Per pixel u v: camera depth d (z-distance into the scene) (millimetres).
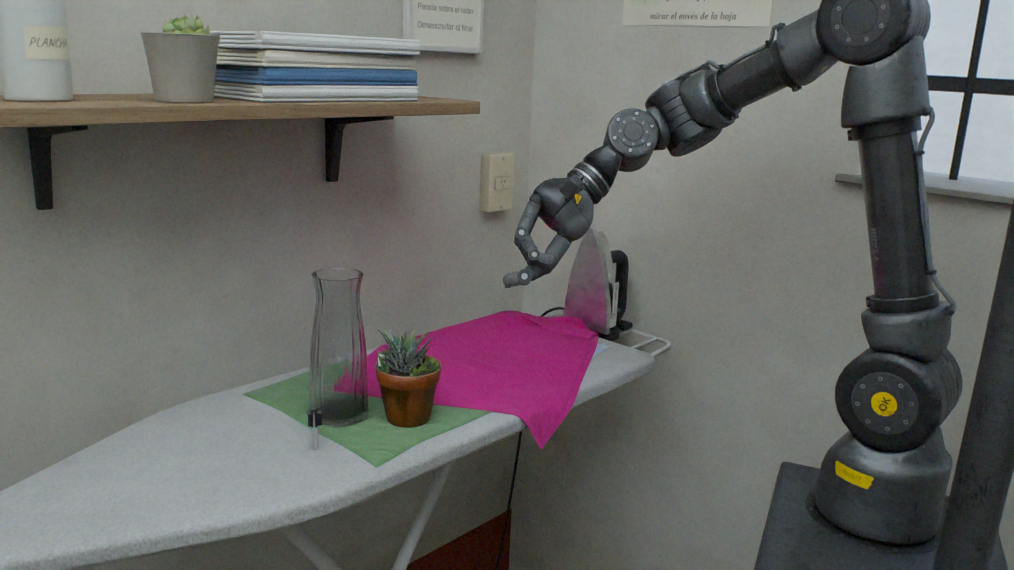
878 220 960
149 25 1106
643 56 1516
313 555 1098
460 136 1589
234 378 1330
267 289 1340
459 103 1242
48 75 883
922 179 939
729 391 1515
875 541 999
